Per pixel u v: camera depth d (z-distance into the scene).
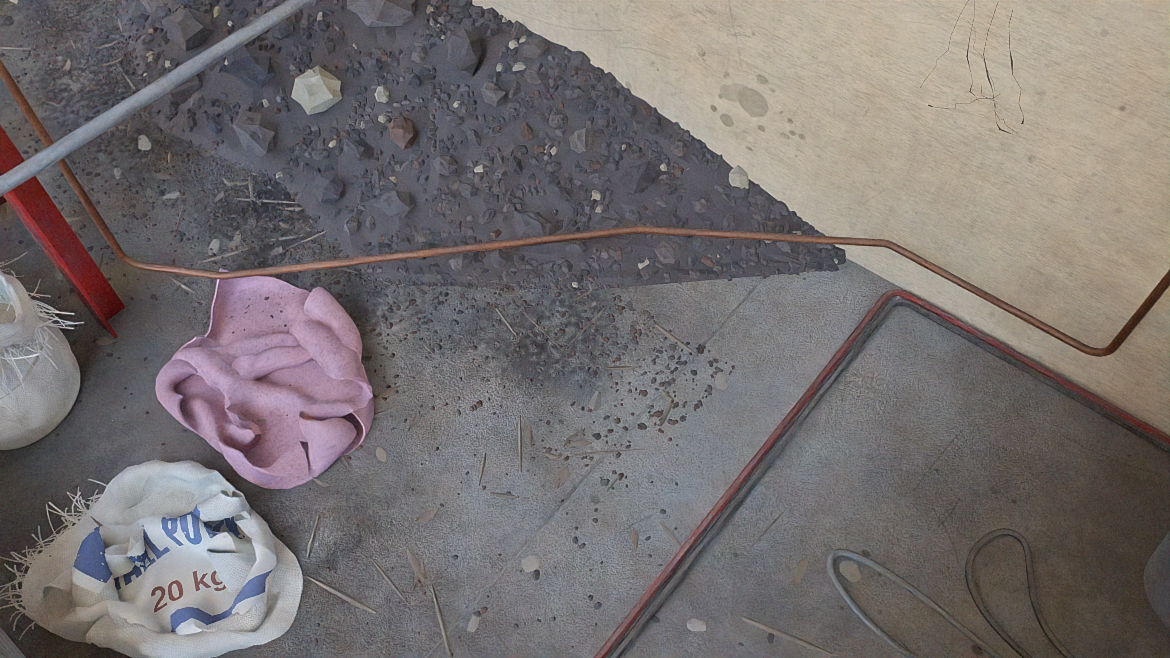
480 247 1.526
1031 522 1.406
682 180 1.743
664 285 1.678
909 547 1.385
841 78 1.454
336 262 1.509
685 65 1.660
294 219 1.780
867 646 1.301
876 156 1.510
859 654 1.294
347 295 1.668
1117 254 1.337
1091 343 1.471
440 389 1.554
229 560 1.350
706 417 1.517
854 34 1.386
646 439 1.495
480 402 1.533
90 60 2.061
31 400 1.442
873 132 1.482
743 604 1.337
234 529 1.409
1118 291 1.376
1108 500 1.425
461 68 1.832
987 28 1.243
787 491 1.439
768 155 1.671
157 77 2.010
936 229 1.527
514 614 1.332
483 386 1.556
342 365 1.519
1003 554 1.377
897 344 1.598
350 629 1.322
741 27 1.519
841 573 1.361
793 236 1.527
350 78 1.919
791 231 1.711
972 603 1.335
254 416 1.523
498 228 1.720
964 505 1.423
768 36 1.495
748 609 1.333
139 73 2.029
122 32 2.113
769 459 1.458
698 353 1.594
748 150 1.697
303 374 1.569
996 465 1.462
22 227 1.775
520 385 1.557
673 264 1.692
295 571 1.366
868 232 1.633
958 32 1.274
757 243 1.701
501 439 1.498
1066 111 1.246
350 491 1.447
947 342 1.599
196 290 1.681
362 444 1.495
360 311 1.650
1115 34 1.140
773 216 1.723
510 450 1.486
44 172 1.857
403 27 1.953
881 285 1.673
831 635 1.310
